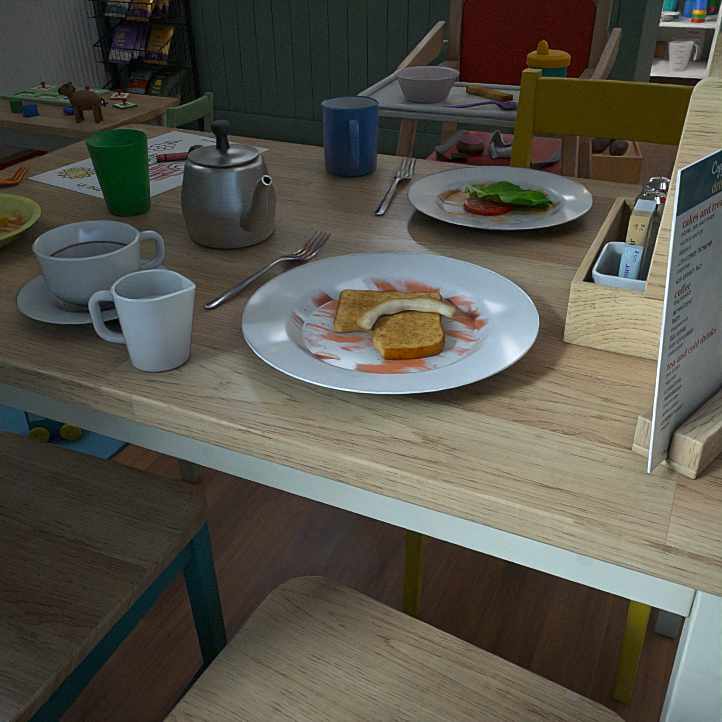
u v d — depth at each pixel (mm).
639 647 1167
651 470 545
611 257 768
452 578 1456
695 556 490
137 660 1315
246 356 702
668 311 491
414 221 976
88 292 735
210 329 745
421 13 3350
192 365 690
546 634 1348
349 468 581
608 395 641
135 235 763
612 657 1308
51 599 848
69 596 851
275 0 3600
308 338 715
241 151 889
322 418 619
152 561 892
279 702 738
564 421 611
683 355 529
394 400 639
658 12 3377
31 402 800
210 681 758
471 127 3491
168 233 952
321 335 720
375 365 673
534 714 724
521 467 564
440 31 1841
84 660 823
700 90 572
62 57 3706
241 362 693
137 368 684
